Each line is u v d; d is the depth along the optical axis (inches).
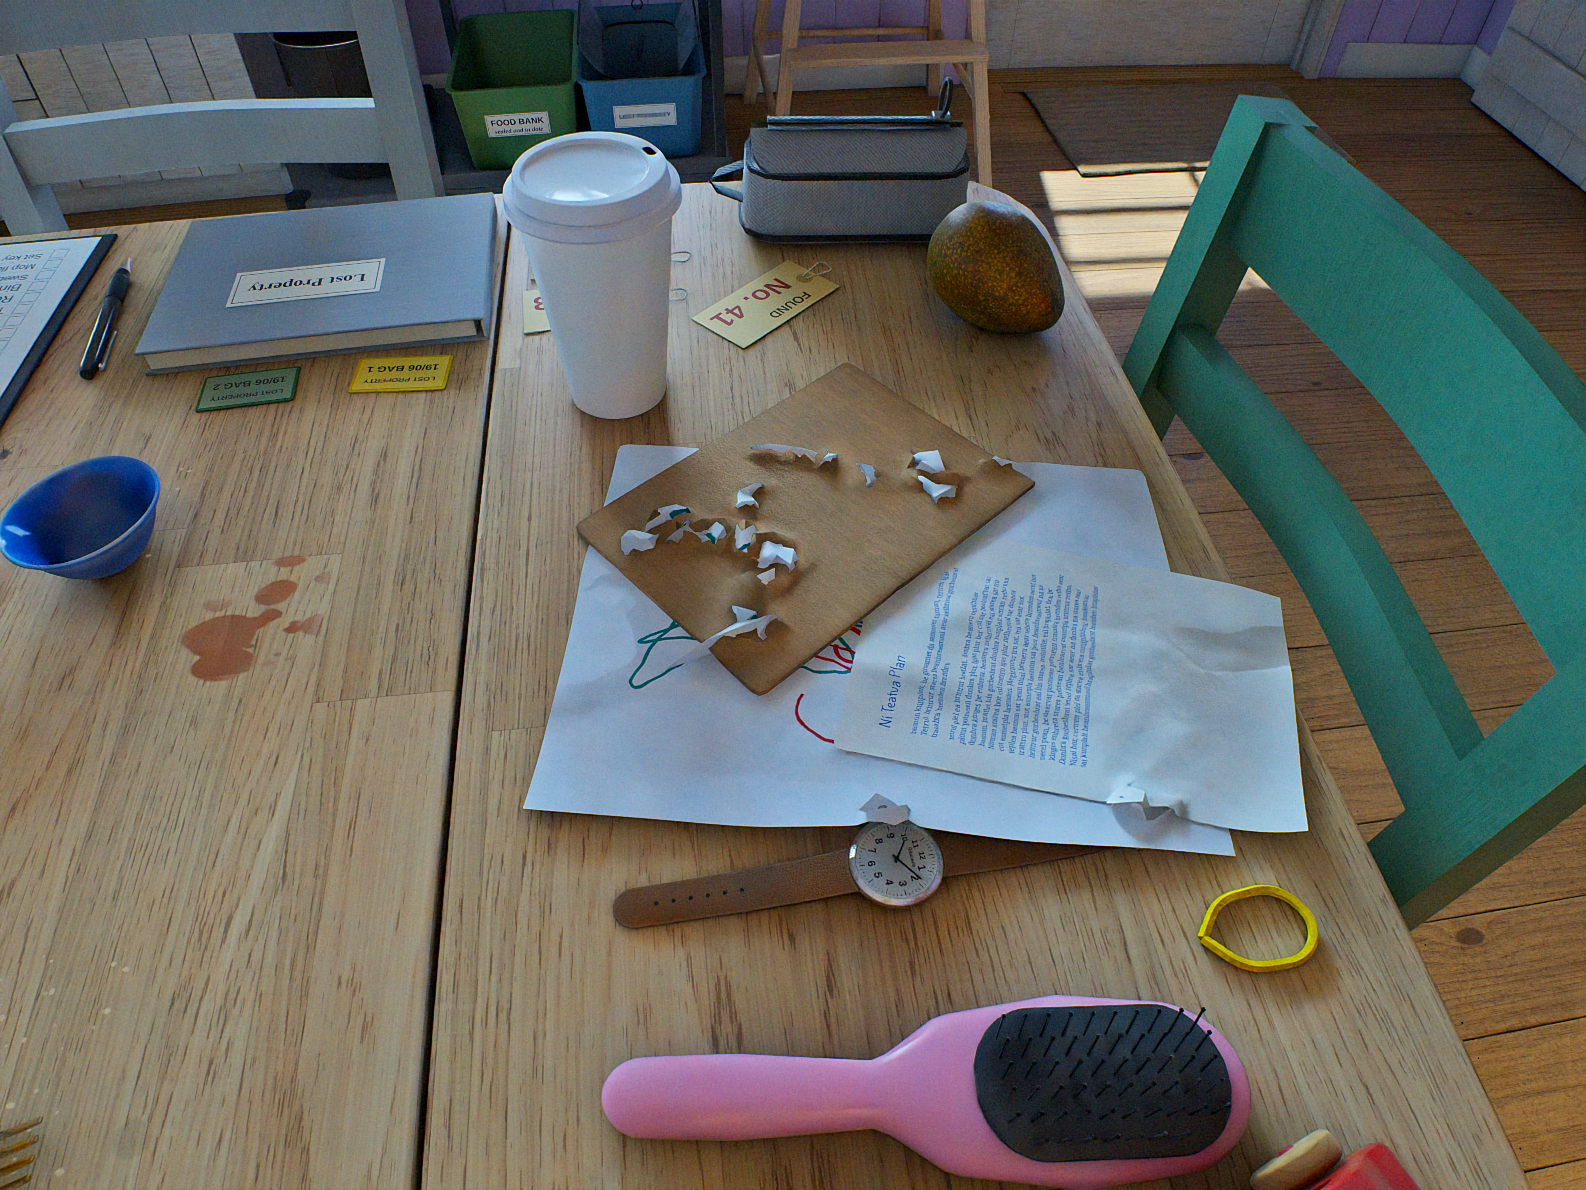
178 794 17.47
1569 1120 40.64
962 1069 14.17
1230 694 19.19
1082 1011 14.67
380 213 28.56
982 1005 15.43
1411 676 18.75
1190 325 25.57
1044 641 19.86
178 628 19.83
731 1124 13.69
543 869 16.73
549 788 17.55
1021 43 102.88
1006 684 19.21
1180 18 102.56
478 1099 14.41
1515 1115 40.84
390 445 23.30
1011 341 26.22
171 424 23.76
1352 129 98.42
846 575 20.74
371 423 23.79
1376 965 15.86
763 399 24.52
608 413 23.81
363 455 23.08
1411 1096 14.56
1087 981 15.68
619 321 21.63
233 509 21.95
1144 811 17.44
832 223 28.20
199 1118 14.11
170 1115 14.12
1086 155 92.65
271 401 24.23
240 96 80.06
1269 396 71.04
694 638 19.75
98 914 16.03
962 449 23.29
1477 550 61.75
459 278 26.43
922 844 16.79
